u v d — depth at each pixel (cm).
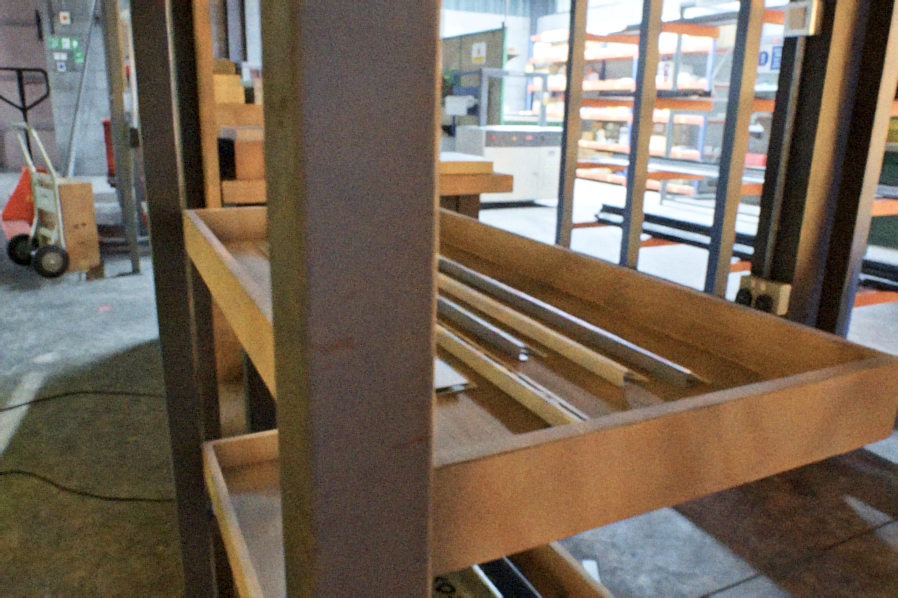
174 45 104.3
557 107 1057.9
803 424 35.8
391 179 18.0
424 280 19.2
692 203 717.5
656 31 295.4
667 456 31.7
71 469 191.4
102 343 290.9
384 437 19.9
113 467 193.2
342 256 17.9
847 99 193.9
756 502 183.9
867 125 192.5
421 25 17.3
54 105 880.1
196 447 94.1
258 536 80.4
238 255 78.5
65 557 154.5
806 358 43.7
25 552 155.6
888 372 38.2
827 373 36.5
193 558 98.2
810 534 170.1
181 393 91.3
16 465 192.5
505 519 28.3
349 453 19.6
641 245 324.3
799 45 180.4
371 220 18.0
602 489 30.3
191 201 111.1
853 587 150.9
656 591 148.8
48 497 177.6
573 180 361.0
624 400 41.9
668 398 42.3
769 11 252.1
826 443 37.3
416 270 19.0
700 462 32.9
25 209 529.4
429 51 17.5
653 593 148.1
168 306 87.7
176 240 86.0
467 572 71.1
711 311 50.4
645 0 292.9
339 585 20.6
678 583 151.5
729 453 33.7
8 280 386.6
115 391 243.6
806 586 151.1
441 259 74.4
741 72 253.1
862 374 37.1
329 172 17.2
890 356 39.3
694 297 51.8
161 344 88.6
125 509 173.5
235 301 53.8
